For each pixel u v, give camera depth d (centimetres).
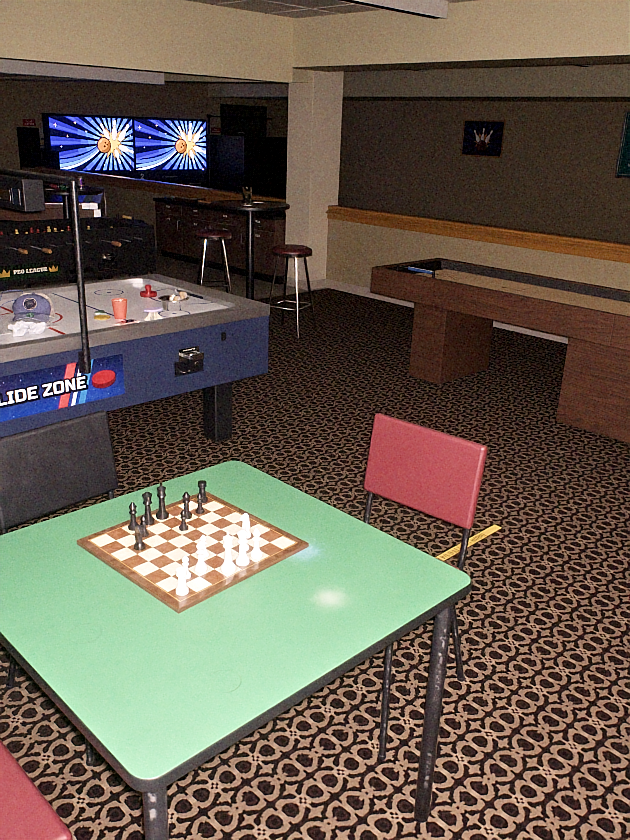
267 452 429.5
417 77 1206.2
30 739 225.6
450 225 738.0
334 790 212.2
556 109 1219.4
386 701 219.1
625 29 520.1
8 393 331.0
